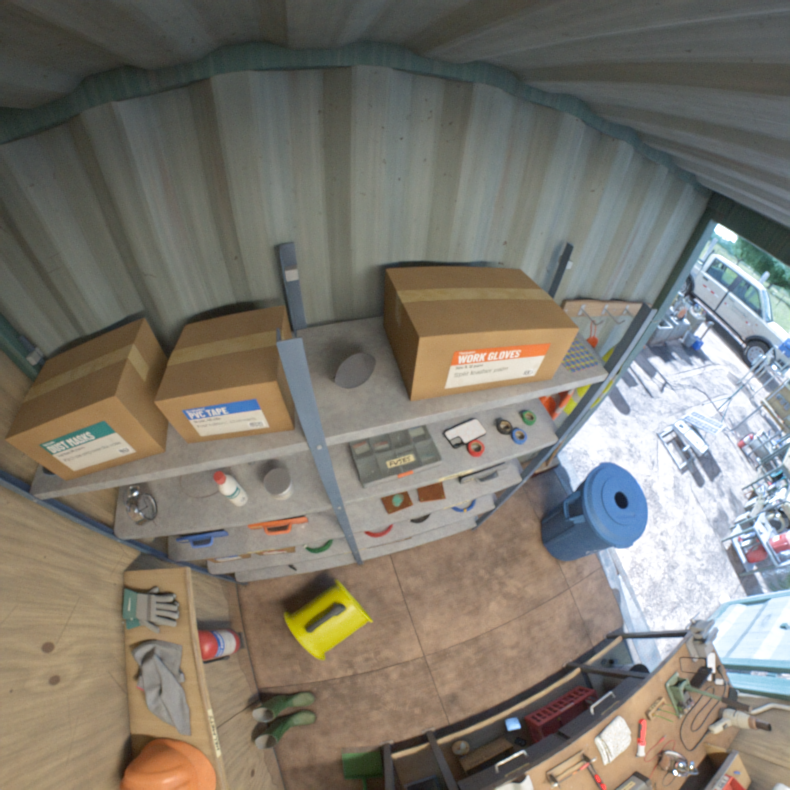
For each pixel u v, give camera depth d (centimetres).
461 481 133.2
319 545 150.5
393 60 32.8
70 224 34.1
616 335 141.8
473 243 75.2
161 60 19.3
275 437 58.5
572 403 160.5
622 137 49.7
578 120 46.3
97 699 35.7
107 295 51.0
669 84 16.7
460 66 35.1
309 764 97.2
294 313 75.5
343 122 42.6
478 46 24.6
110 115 23.3
